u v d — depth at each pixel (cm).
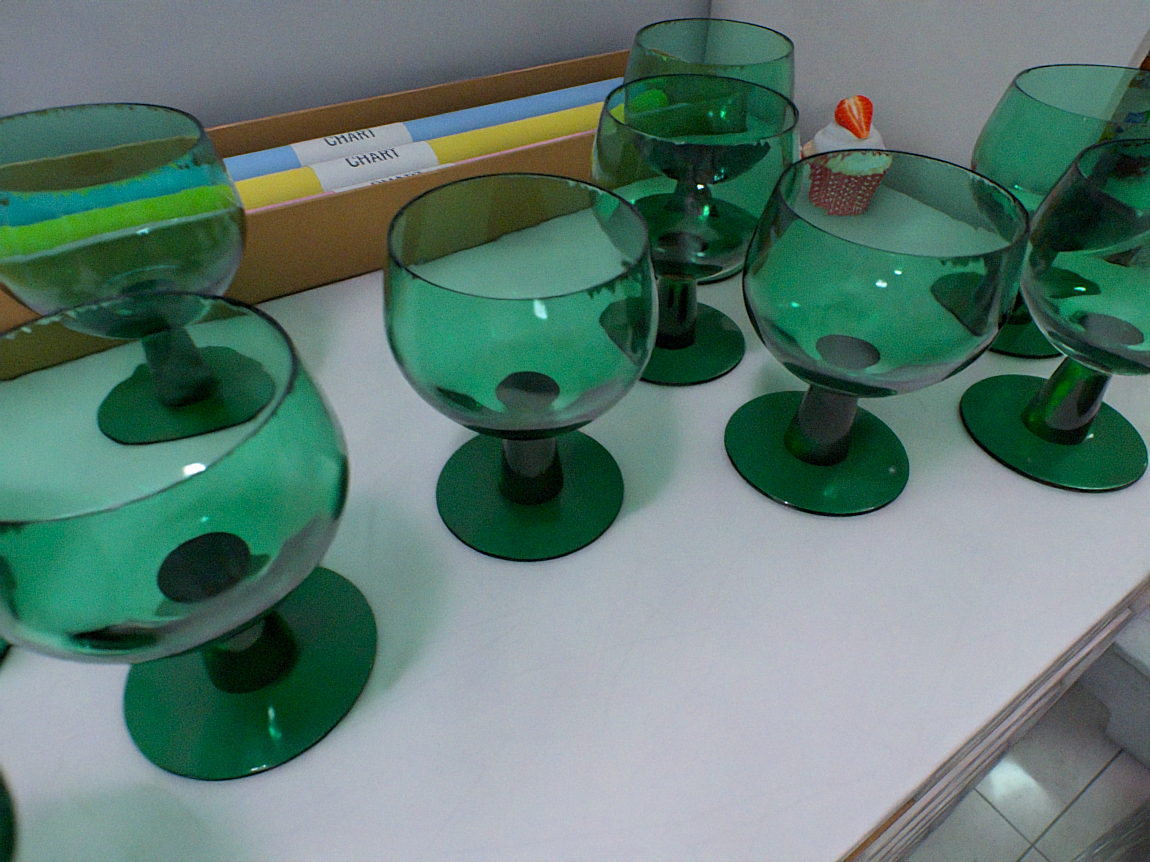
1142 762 123.0
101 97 51.0
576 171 56.0
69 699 28.0
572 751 27.1
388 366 43.5
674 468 37.9
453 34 62.3
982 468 38.5
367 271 50.7
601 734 27.6
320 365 43.4
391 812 25.4
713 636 30.7
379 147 57.6
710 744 27.4
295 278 48.0
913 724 28.2
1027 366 45.0
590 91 66.6
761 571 33.2
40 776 26.0
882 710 28.6
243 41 53.9
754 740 27.6
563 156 54.5
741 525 35.2
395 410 40.6
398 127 58.8
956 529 35.4
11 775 26.1
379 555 33.3
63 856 24.3
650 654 30.0
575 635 30.6
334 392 41.6
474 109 62.1
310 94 58.6
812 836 25.2
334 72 58.7
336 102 60.1
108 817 25.1
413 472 37.2
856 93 65.5
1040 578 33.4
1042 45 52.2
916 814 47.1
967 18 55.6
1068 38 50.8
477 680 29.0
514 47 66.1
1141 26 47.7
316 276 48.8
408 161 55.3
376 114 59.7
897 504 36.5
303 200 45.6
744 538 34.6
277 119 55.7
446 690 28.7
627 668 29.5
